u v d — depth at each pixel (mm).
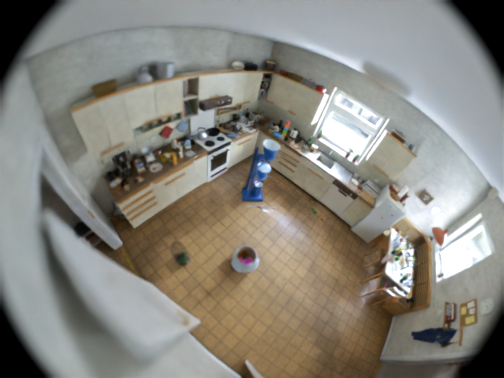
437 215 2274
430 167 2087
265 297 2275
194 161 2701
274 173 4101
